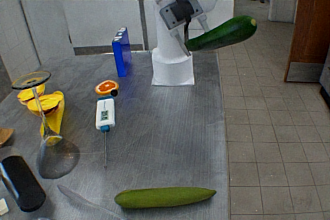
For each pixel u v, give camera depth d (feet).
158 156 1.529
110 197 1.288
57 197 1.292
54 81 2.541
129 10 7.707
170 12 1.528
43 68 2.889
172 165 1.457
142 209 1.213
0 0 7.088
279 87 7.148
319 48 6.352
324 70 6.123
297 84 7.211
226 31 1.336
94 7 7.799
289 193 4.070
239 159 4.976
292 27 12.145
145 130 1.750
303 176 4.332
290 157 4.810
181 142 1.617
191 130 1.708
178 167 1.440
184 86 2.207
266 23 12.776
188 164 1.452
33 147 1.669
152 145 1.617
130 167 1.469
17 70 8.552
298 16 5.879
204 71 2.416
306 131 5.401
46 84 2.503
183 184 1.331
